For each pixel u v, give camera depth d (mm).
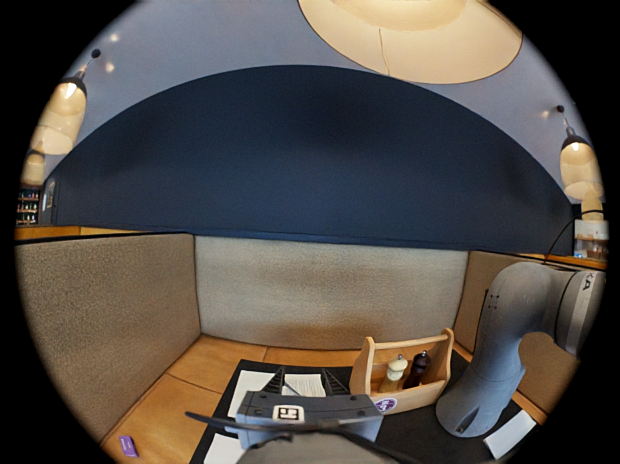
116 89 684
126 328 440
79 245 263
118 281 442
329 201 1172
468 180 1174
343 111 1140
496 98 765
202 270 1071
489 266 858
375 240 1042
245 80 1111
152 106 1095
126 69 529
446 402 282
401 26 347
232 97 1119
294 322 1096
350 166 1162
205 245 1070
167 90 1089
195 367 760
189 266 992
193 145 1136
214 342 1057
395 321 1105
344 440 59
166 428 297
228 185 1158
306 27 688
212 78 1099
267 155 1152
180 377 638
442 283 1096
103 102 719
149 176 1139
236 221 1171
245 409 101
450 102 1133
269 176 1159
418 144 1157
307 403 122
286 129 1143
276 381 187
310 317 1094
